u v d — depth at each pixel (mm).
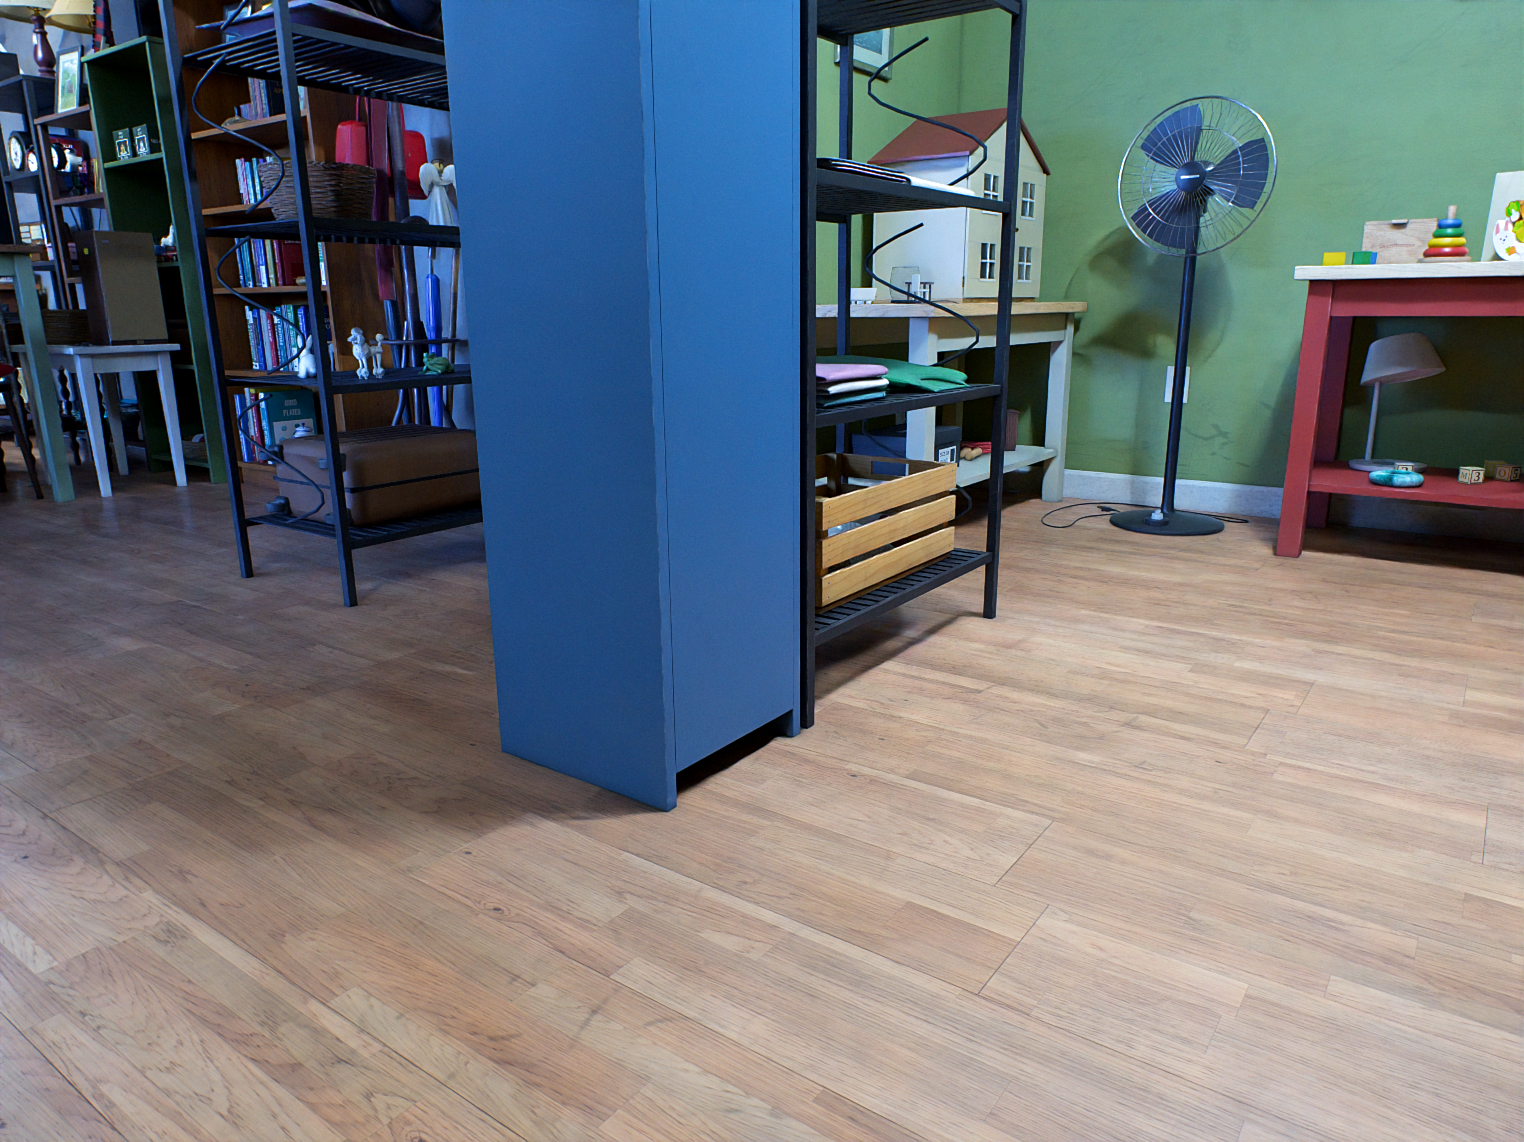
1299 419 2629
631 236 1206
